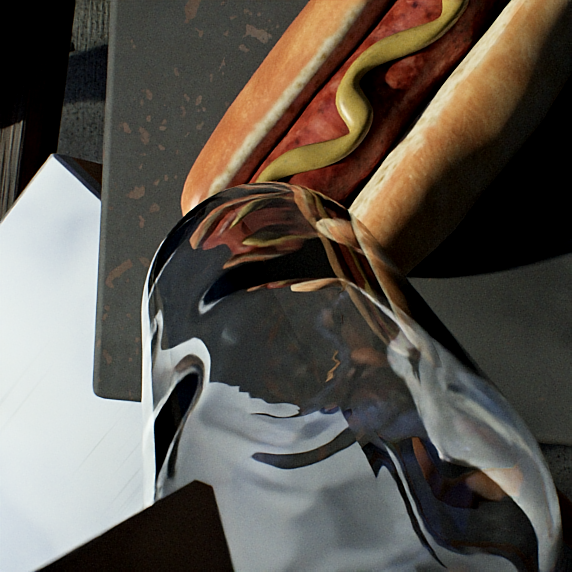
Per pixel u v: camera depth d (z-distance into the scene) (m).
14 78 0.410
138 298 0.258
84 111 0.866
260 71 0.215
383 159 0.207
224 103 0.251
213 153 0.210
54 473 0.336
